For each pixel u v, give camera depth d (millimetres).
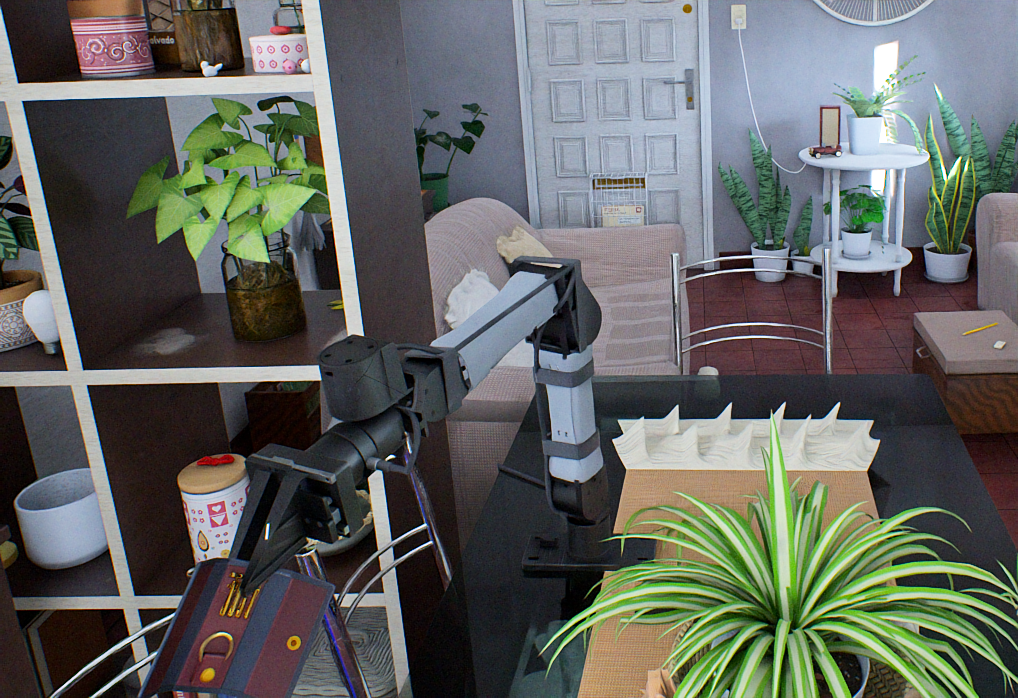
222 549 1633
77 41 1378
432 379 953
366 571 1632
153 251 1668
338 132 1359
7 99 1351
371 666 1736
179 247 1751
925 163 4724
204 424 1823
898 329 4018
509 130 4739
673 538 946
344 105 1384
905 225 4818
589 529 1267
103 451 1515
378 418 899
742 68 4618
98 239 1516
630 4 4551
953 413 2909
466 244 2759
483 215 3042
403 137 1659
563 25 4588
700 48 4583
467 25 4598
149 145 1664
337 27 1365
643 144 4743
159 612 1658
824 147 4340
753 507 1095
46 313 1501
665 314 3017
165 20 2697
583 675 1087
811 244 4861
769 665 850
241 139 1518
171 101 2745
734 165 4756
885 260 4420
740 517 1042
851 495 1436
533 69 4653
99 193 1521
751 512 1180
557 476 1235
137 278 1618
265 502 808
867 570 988
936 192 4571
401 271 1629
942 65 4585
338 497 813
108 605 1593
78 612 1931
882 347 3835
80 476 1763
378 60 1538
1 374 1476
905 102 4203
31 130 1370
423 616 1704
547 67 4648
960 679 781
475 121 4461
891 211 4799
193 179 1482
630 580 928
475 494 2179
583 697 1054
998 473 2862
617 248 3378
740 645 820
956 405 2901
